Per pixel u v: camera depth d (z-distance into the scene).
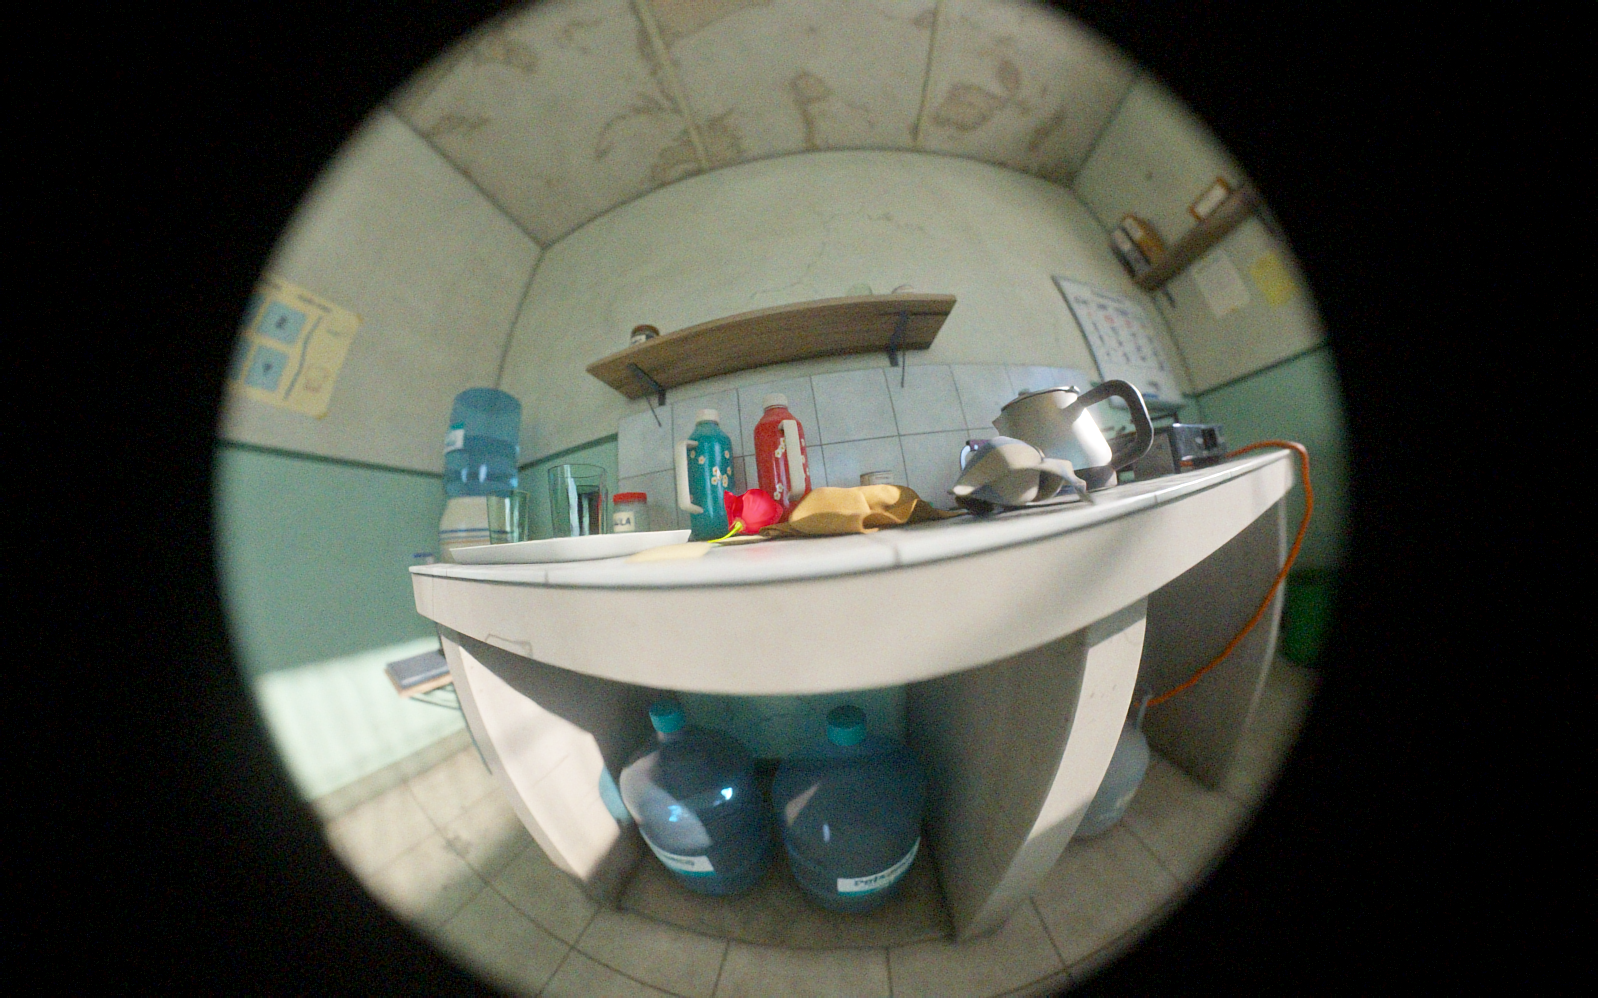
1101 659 0.112
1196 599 0.212
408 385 0.464
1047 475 0.174
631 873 0.239
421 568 0.173
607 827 0.273
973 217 0.664
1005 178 0.648
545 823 0.177
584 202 0.823
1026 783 0.133
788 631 0.118
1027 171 0.611
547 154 0.452
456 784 0.274
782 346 0.634
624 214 0.913
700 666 0.122
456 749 0.401
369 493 0.343
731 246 0.779
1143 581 0.088
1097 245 0.559
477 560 0.210
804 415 0.686
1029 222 0.625
